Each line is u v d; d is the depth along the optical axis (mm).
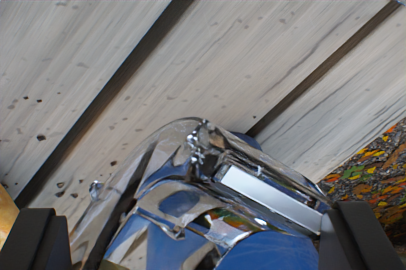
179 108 243
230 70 231
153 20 199
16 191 263
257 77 239
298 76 246
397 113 293
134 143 256
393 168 2345
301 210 106
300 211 106
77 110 227
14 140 233
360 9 221
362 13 223
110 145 253
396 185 2498
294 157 304
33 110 221
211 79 233
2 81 204
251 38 219
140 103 234
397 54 251
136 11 193
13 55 195
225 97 245
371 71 257
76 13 187
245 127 268
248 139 270
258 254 226
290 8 211
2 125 223
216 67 228
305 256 235
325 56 239
